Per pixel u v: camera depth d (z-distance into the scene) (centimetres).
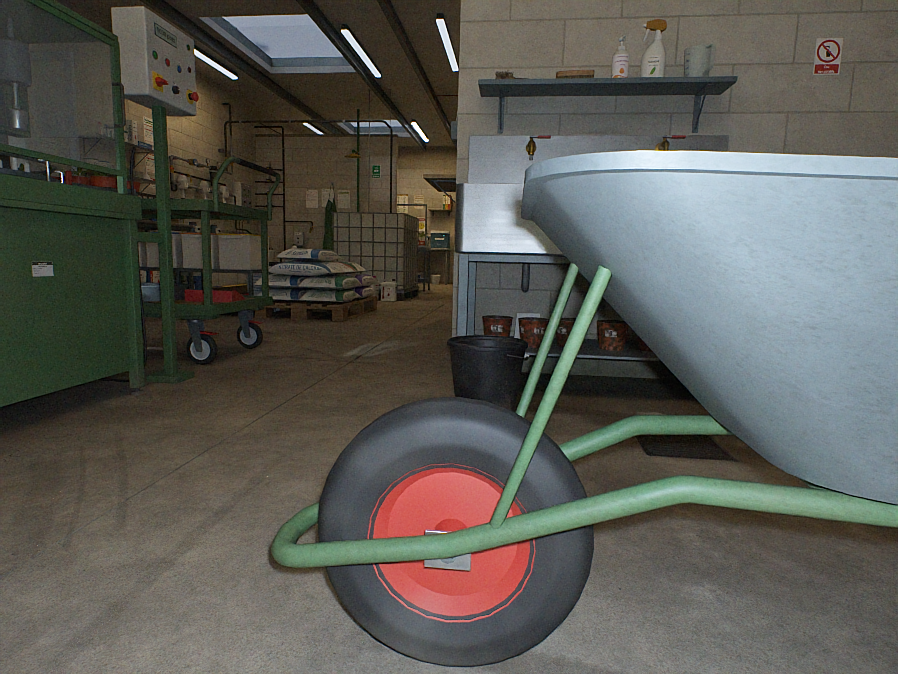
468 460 72.4
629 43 260.1
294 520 81.4
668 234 43.5
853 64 250.1
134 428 180.7
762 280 43.2
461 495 76.0
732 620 90.6
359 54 662.6
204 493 133.3
